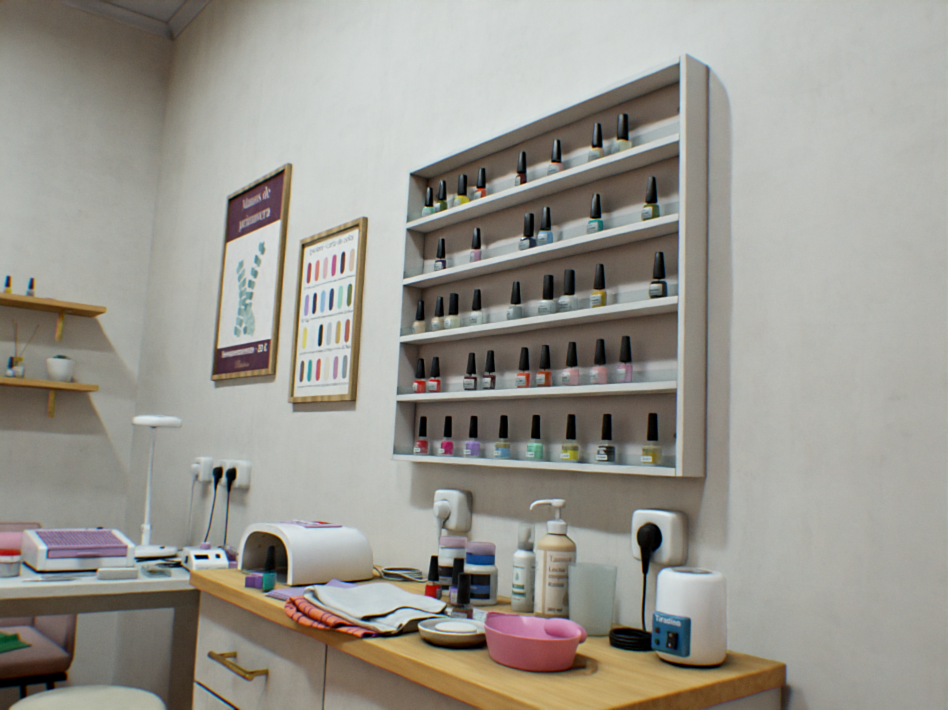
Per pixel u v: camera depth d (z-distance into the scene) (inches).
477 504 61.42
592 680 35.98
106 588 75.94
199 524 103.34
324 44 91.29
